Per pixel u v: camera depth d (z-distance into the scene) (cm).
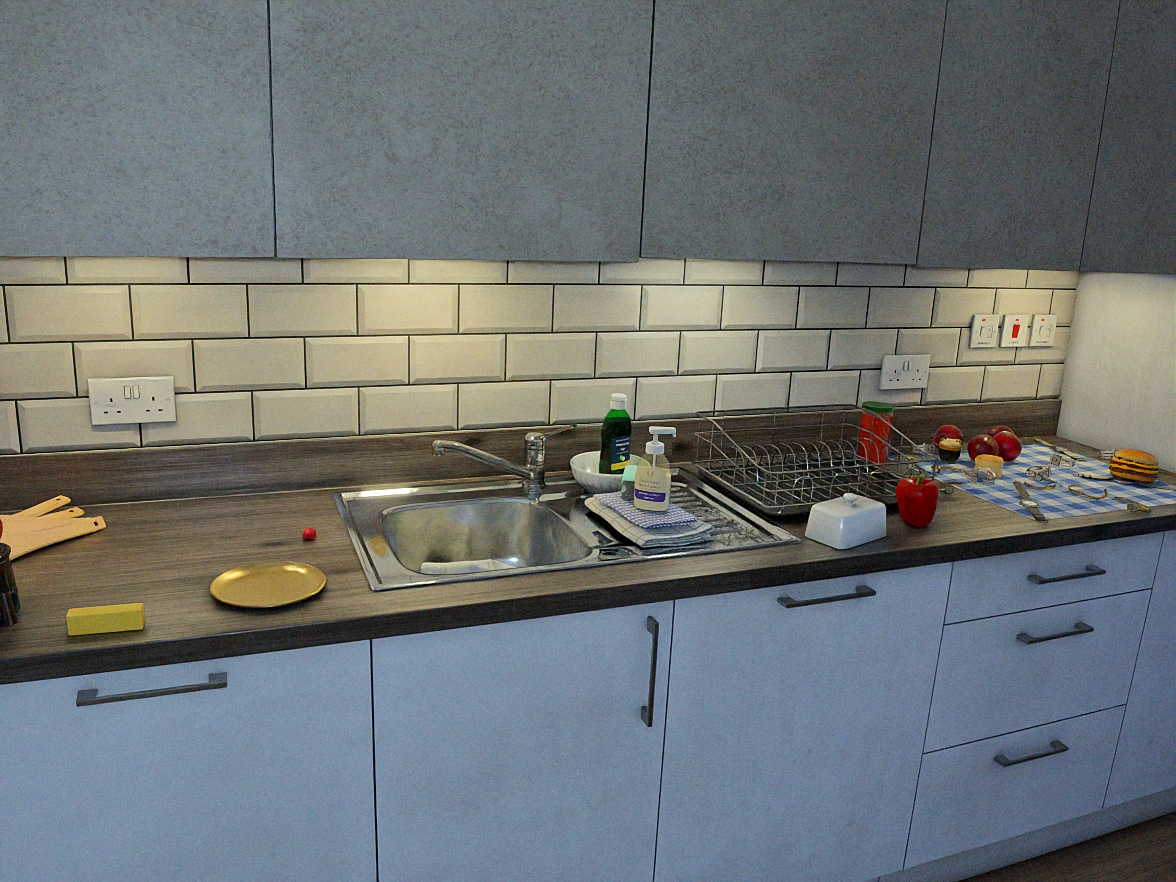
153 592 139.7
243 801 138.2
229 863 139.9
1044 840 225.3
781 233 171.6
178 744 132.3
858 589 171.2
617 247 160.5
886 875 206.3
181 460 178.3
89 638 124.8
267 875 142.7
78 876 131.6
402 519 183.9
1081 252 200.2
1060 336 256.1
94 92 126.2
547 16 146.2
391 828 148.7
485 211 150.5
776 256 172.4
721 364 218.2
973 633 187.0
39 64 123.0
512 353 198.7
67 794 128.1
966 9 174.1
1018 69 182.0
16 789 125.3
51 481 170.6
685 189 162.4
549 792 158.3
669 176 160.7
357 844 147.2
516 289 195.6
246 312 177.3
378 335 187.8
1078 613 197.8
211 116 132.4
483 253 152.2
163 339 173.2
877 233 179.4
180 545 158.0
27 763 125.0
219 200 135.6
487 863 157.4
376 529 170.5
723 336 216.5
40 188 126.7
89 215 129.9
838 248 177.0
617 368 208.6
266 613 134.9
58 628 127.1
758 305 217.9
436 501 187.2
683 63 156.4
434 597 142.9
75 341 167.7
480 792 153.2
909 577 176.4
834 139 170.7
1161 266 210.6
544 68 148.1
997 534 181.3
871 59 169.3
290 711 137.3
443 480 198.9
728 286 214.2
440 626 140.3
